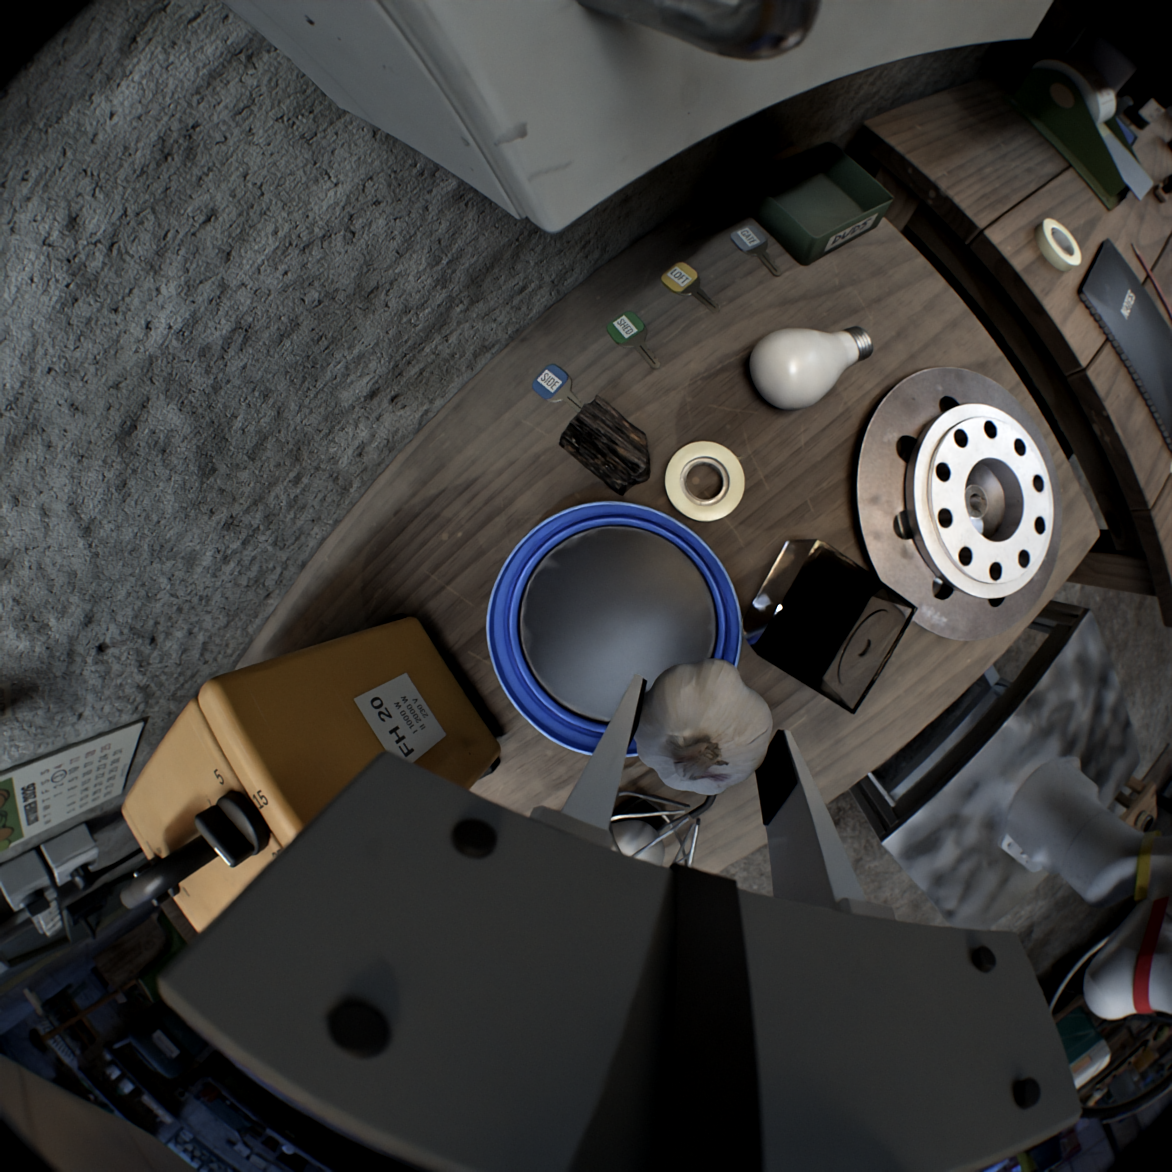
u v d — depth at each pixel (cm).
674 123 6.8
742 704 15.0
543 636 36.6
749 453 32.1
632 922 5.3
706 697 14.9
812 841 10.5
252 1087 160.9
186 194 8.6
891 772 111.3
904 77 18.6
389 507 38.4
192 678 38.9
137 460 16.8
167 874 14.1
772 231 28.1
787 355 25.5
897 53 5.1
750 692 15.6
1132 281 17.2
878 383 29.1
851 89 20.1
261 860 17.8
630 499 34.3
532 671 37.2
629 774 37.0
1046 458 24.4
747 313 30.5
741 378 31.4
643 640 34.8
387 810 5.8
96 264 7.7
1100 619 89.0
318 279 17.5
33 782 21.5
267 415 22.8
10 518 10.9
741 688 15.5
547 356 34.0
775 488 32.0
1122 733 40.1
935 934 5.6
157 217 8.4
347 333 22.3
